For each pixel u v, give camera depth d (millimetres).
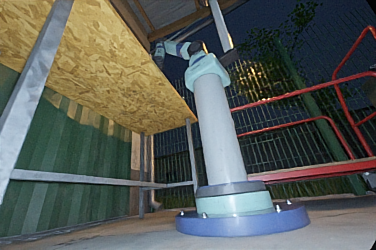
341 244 273
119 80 841
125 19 2091
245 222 389
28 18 539
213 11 988
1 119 262
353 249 243
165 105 1105
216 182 600
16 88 289
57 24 381
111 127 1363
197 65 816
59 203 856
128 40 642
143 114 1186
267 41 5146
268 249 284
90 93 912
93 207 1033
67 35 601
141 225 768
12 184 705
